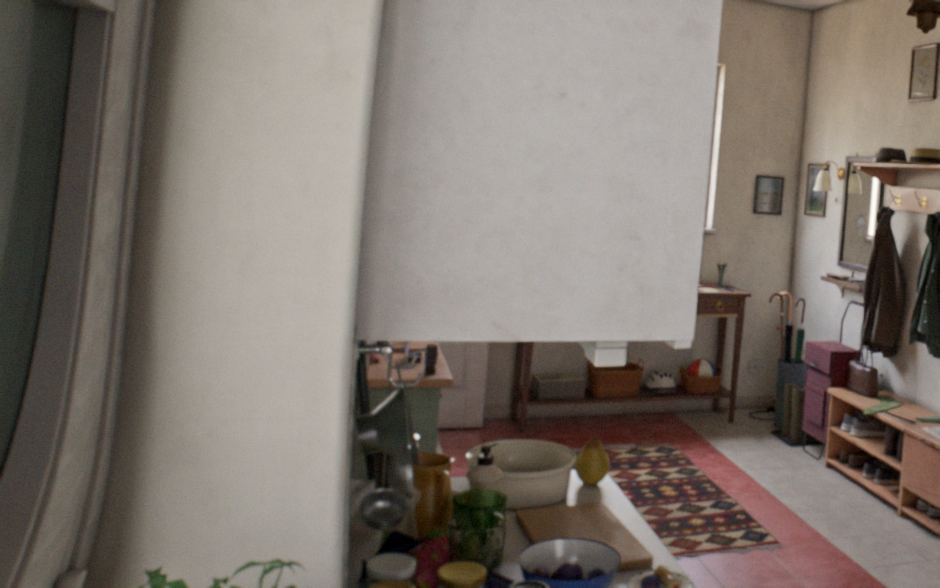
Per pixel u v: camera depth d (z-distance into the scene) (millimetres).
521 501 1813
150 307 643
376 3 717
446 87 815
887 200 5371
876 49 5637
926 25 2790
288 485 689
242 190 673
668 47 911
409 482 1066
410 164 802
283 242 687
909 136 5216
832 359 5190
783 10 6379
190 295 656
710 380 5858
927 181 5015
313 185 697
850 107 5872
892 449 4622
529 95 849
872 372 4986
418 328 807
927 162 4603
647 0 900
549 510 1788
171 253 650
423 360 3428
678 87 916
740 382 6279
